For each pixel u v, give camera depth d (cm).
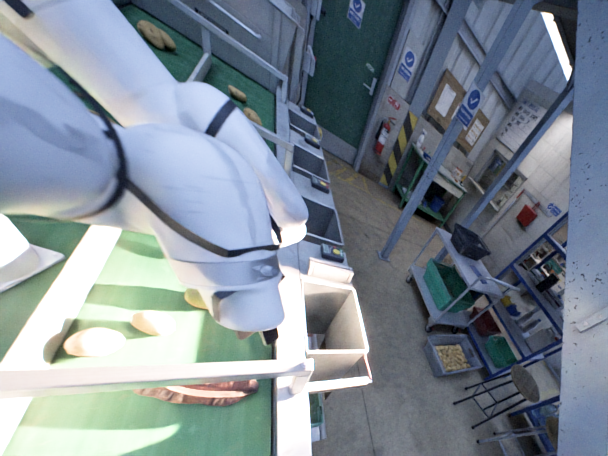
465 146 378.7
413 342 203.2
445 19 255.8
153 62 21.6
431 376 191.6
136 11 101.2
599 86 97.2
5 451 27.1
